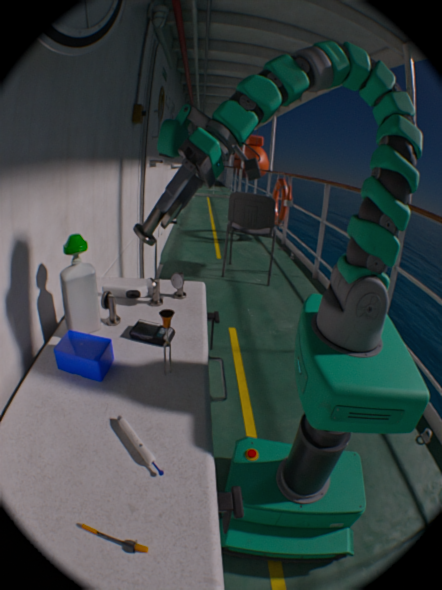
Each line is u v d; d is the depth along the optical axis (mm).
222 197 9529
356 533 699
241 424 1260
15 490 252
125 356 640
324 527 651
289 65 377
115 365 604
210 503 348
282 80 383
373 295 443
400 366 446
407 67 1088
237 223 2650
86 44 414
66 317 638
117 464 380
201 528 306
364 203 460
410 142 380
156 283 862
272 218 2551
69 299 619
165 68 1948
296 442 677
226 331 1996
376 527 695
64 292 608
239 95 393
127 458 396
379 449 1074
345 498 656
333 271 576
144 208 1944
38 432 379
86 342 574
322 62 372
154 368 618
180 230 4579
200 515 326
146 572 226
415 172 383
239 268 3187
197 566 249
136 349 671
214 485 384
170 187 403
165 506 331
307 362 483
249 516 685
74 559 204
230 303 2392
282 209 4065
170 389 566
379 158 420
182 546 275
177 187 402
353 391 398
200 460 419
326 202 2847
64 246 592
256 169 397
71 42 361
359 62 371
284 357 1774
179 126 433
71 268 618
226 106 390
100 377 541
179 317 835
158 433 458
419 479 839
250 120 397
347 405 403
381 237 431
